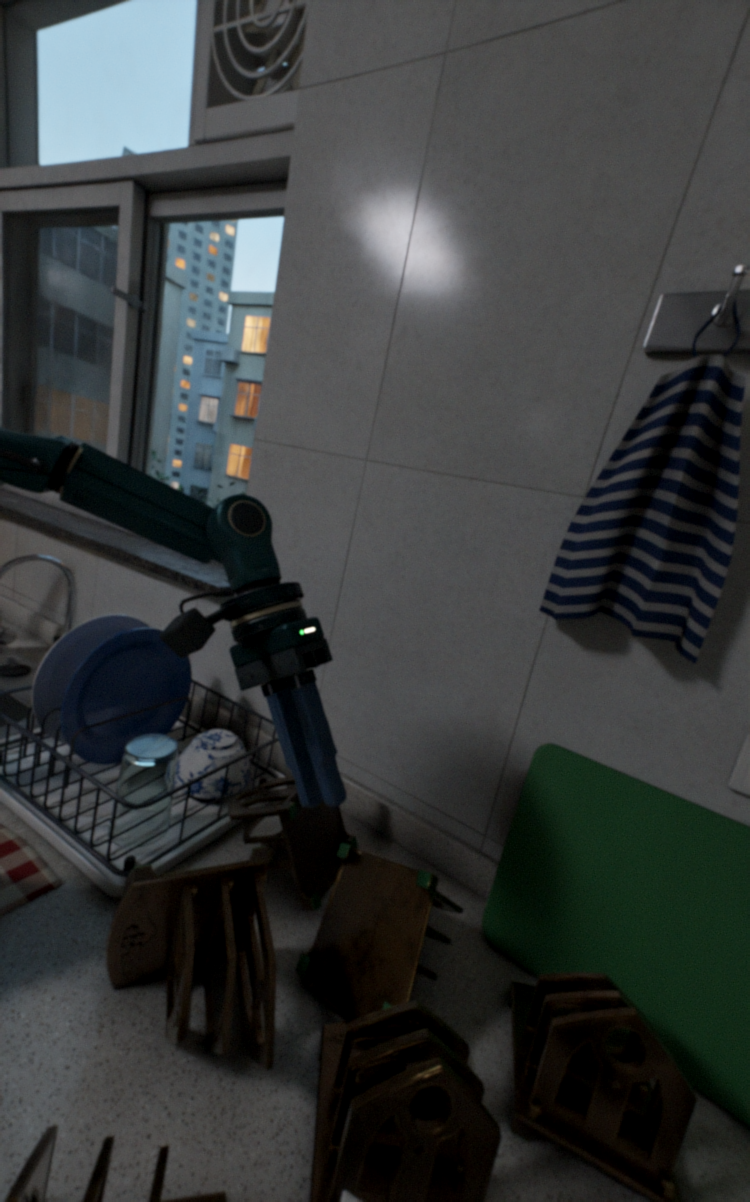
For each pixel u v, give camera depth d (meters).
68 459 0.380
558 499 0.580
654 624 0.494
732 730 0.518
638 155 0.523
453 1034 0.396
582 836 0.565
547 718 0.606
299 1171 0.375
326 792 0.389
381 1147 0.374
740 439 0.461
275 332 0.765
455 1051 0.398
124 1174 0.358
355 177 0.678
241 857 0.628
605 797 0.564
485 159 0.595
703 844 0.522
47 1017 0.432
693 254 0.505
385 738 0.725
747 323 0.477
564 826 0.574
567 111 0.551
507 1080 0.459
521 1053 0.464
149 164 1.016
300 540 0.774
